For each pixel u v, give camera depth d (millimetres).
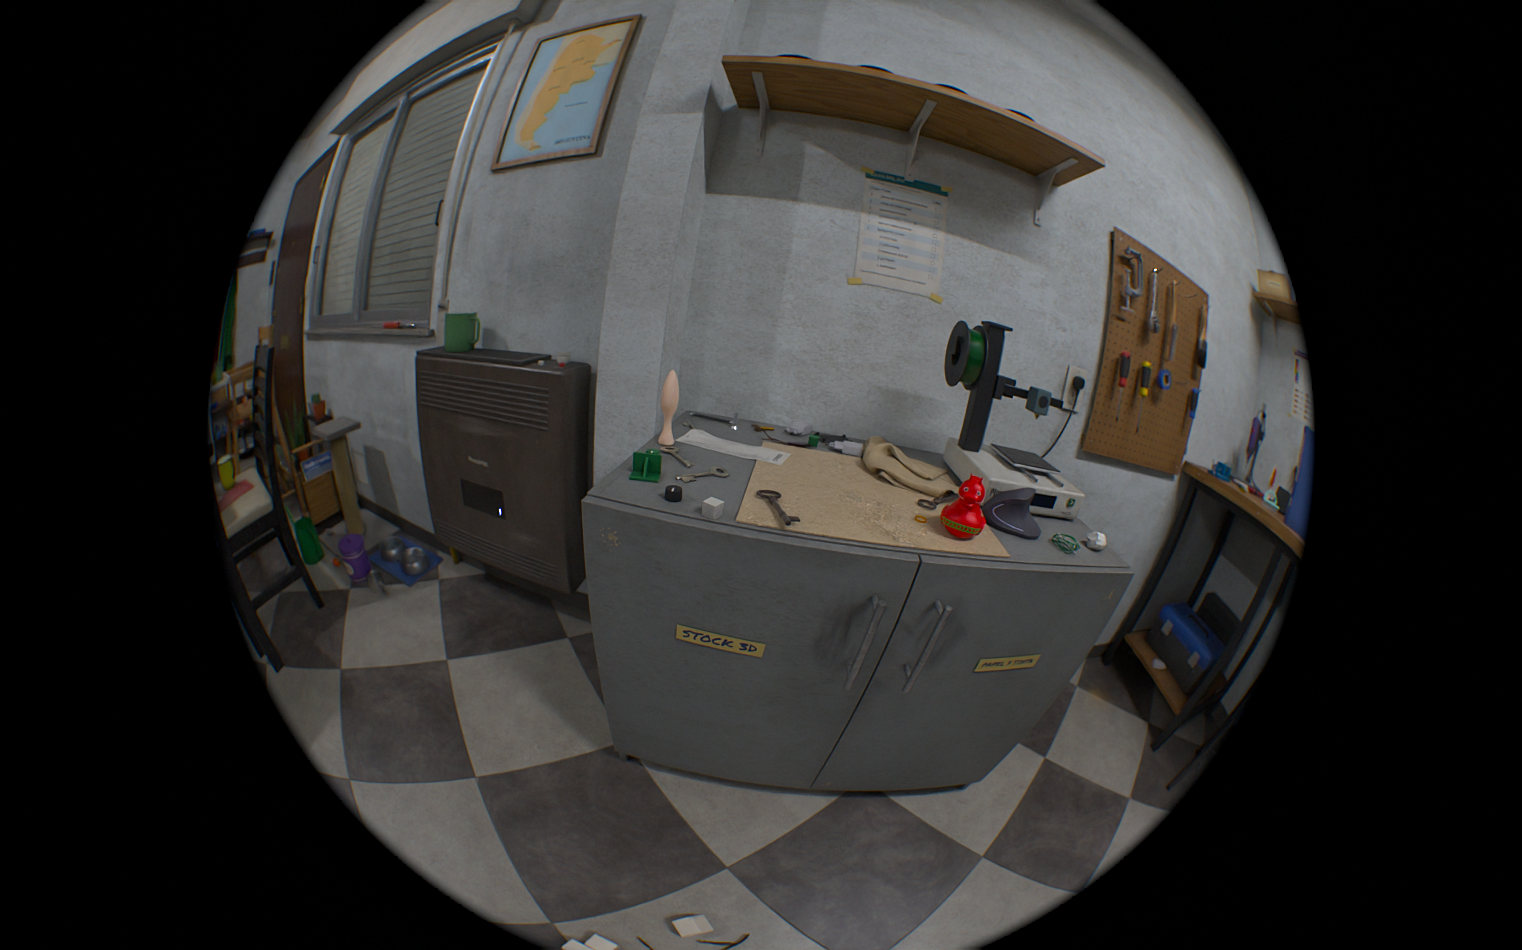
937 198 830
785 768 667
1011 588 499
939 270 884
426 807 382
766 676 581
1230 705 427
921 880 452
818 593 525
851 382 987
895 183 833
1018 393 773
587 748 765
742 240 917
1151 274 753
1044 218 798
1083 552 540
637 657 600
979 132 663
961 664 545
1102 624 506
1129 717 788
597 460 948
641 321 846
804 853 565
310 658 518
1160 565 965
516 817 495
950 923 291
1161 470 912
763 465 741
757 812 677
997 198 806
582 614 1255
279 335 1194
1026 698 565
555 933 209
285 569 730
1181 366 808
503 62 756
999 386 766
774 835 614
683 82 674
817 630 544
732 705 612
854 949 272
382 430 1207
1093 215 762
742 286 949
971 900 347
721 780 760
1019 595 501
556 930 220
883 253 890
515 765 636
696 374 1020
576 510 1049
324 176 860
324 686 479
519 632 1085
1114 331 831
